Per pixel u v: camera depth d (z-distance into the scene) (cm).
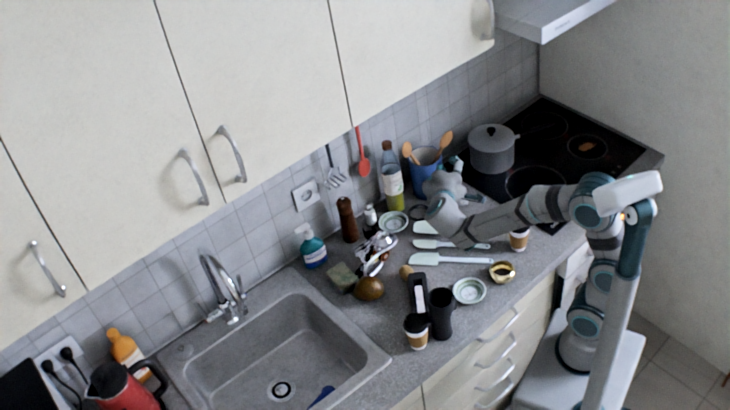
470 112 228.9
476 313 177.8
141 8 102.3
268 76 126.8
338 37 133.4
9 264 106.8
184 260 176.6
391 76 148.9
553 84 243.6
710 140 192.0
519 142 229.9
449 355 170.5
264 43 122.4
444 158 230.6
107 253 121.0
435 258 194.4
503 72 230.6
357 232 204.9
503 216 145.7
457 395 197.7
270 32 122.0
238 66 121.1
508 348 196.2
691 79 186.3
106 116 107.8
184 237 172.9
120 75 105.9
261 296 194.9
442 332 170.3
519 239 187.0
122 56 104.4
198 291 185.4
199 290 185.4
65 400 153.7
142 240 125.3
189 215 130.3
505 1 159.7
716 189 199.8
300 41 127.6
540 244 192.8
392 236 196.1
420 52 151.2
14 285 109.3
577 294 151.2
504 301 179.2
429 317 175.4
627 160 213.6
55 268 114.3
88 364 170.0
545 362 162.1
